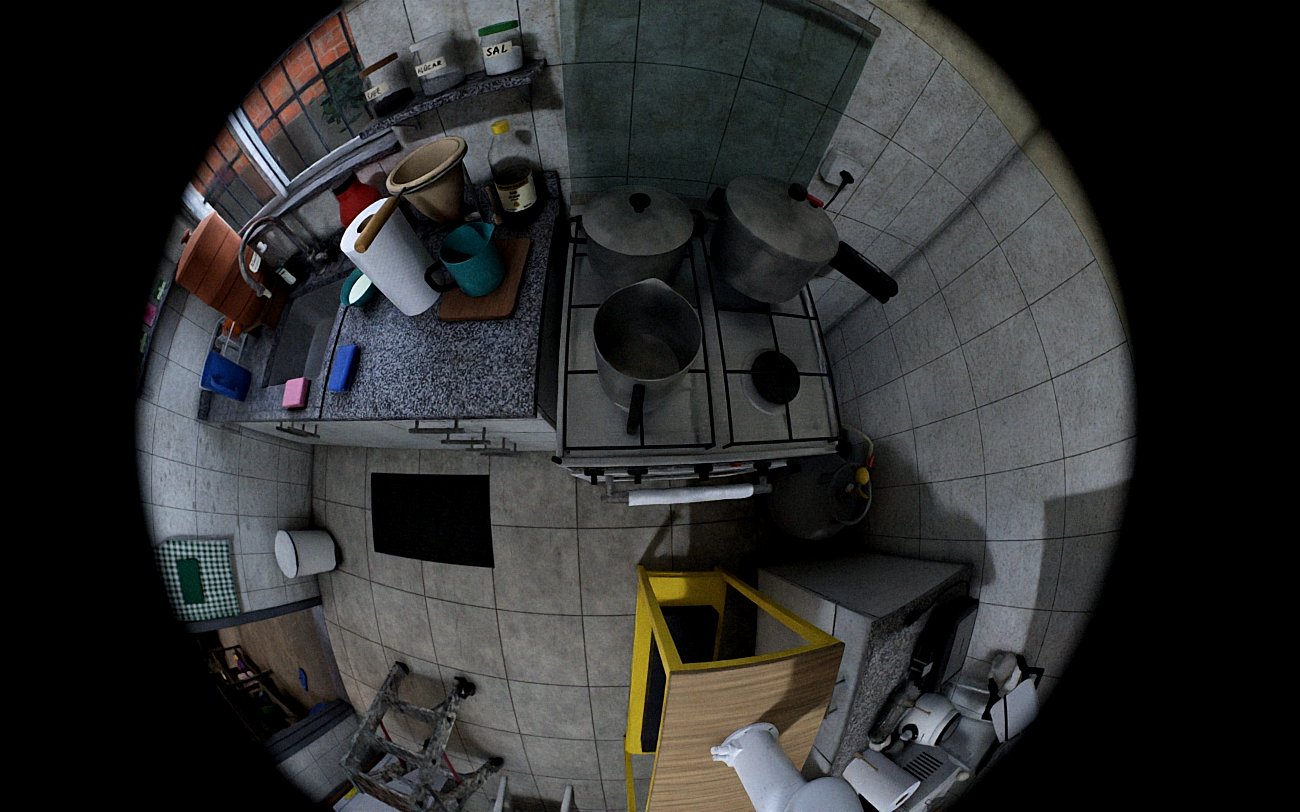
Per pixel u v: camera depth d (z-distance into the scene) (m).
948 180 0.370
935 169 0.364
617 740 1.000
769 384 0.520
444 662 1.040
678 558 1.264
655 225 0.437
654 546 1.272
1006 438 0.423
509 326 0.537
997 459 0.453
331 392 0.481
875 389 1.044
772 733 0.352
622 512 1.298
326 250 0.506
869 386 1.081
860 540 1.081
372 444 1.061
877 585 0.652
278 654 0.722
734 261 0.485
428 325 0.529
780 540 1.303
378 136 0.359
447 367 0.512
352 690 0.847
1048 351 0.254
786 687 0.390
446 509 1.232
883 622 0.439
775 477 1.196
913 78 0.167
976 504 0.516
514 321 0.540
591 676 1.101
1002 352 0.425
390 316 0.530
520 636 1.127
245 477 0.635
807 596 0.772
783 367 0.530
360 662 0.935
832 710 0.468
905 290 0.804
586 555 1.245
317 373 0.663
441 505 1.233
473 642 1.093
